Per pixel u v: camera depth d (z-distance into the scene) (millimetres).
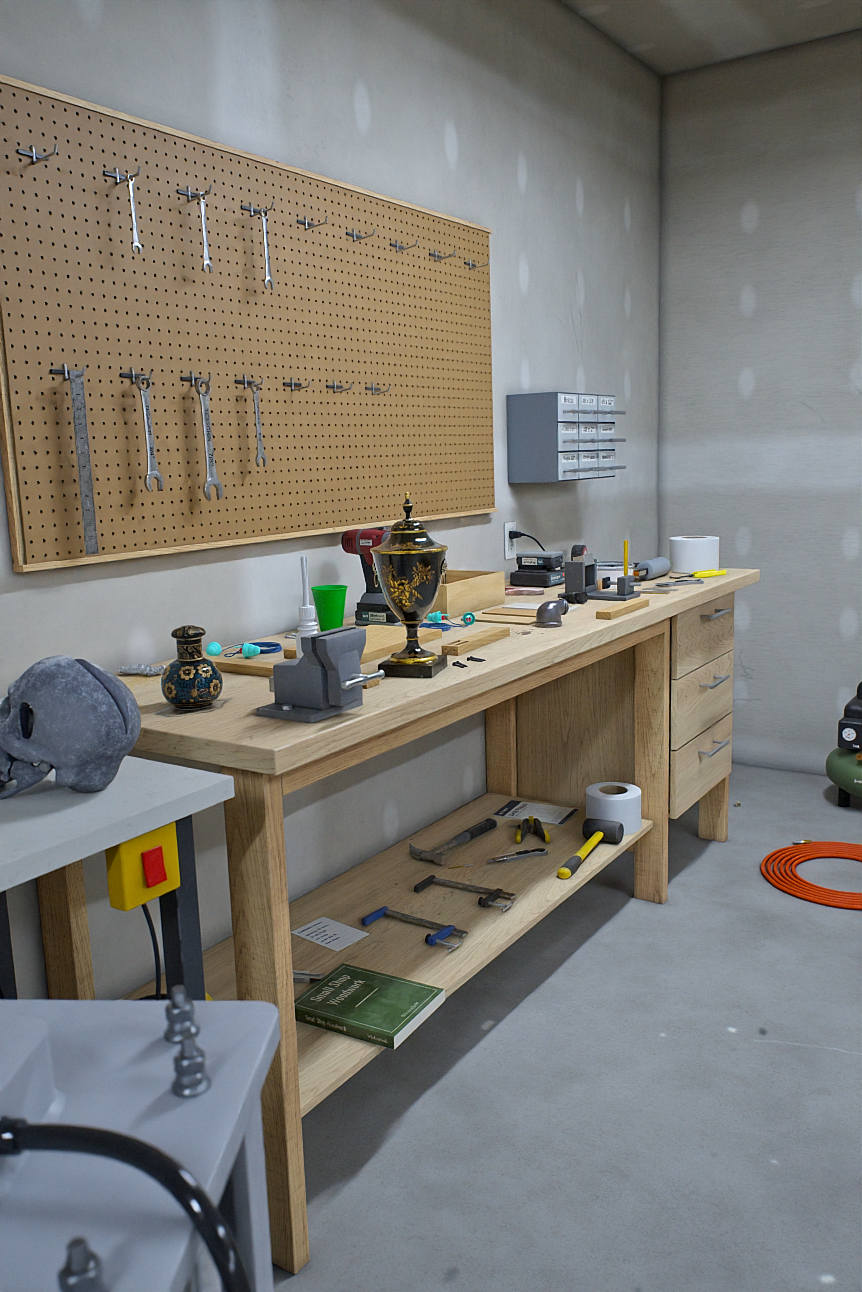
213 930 2296
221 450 2176
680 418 4191
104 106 1907
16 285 1754
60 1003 884
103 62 1899
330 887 2578
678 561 3283
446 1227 1772
